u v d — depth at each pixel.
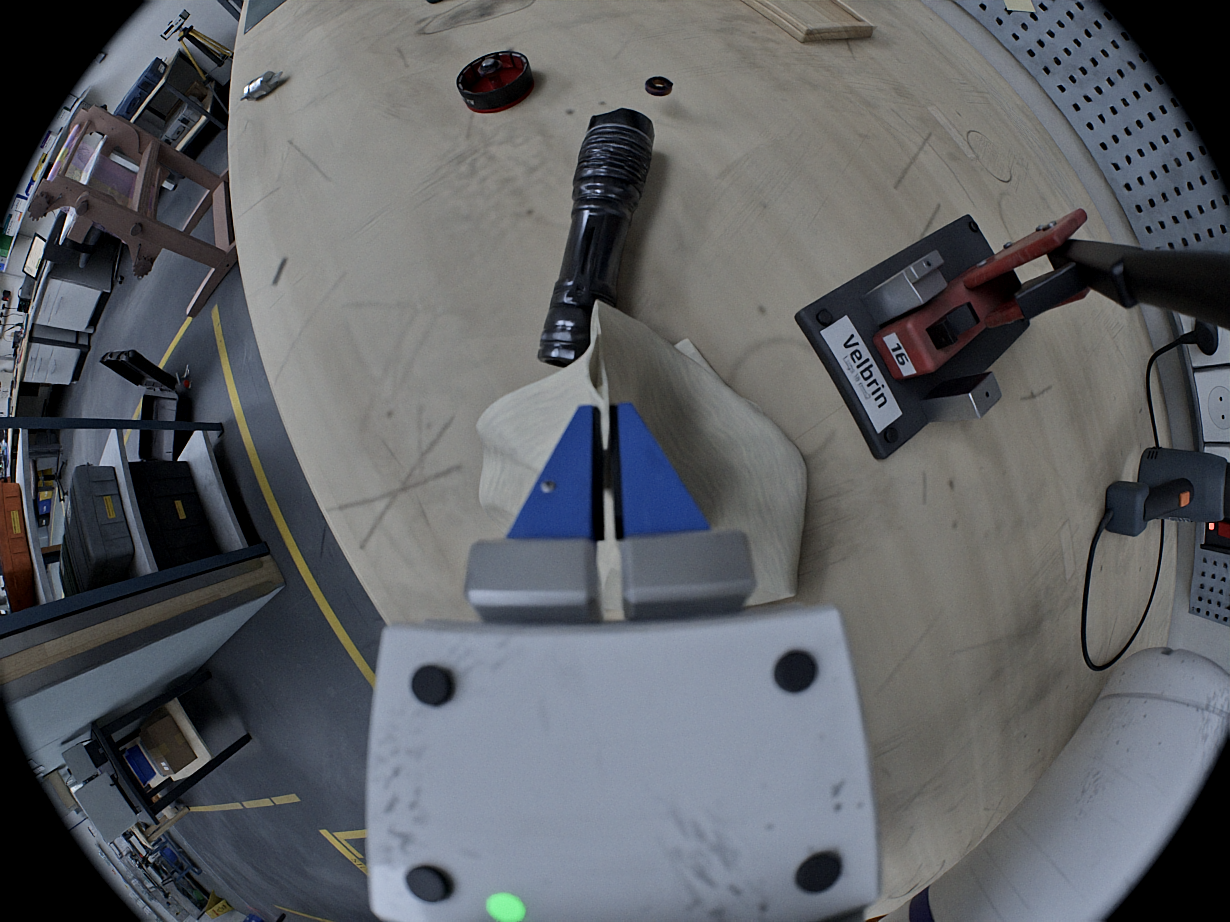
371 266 0.219
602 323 0.145
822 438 0.217
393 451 0.223
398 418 0.222
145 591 0.581
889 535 0.218
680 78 0.210
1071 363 0.209
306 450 0.224
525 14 0.209
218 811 1.275
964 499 0.216
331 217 0.219
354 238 0.219
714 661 0.053
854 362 0.203
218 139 1.111
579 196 0.187
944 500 0.216
